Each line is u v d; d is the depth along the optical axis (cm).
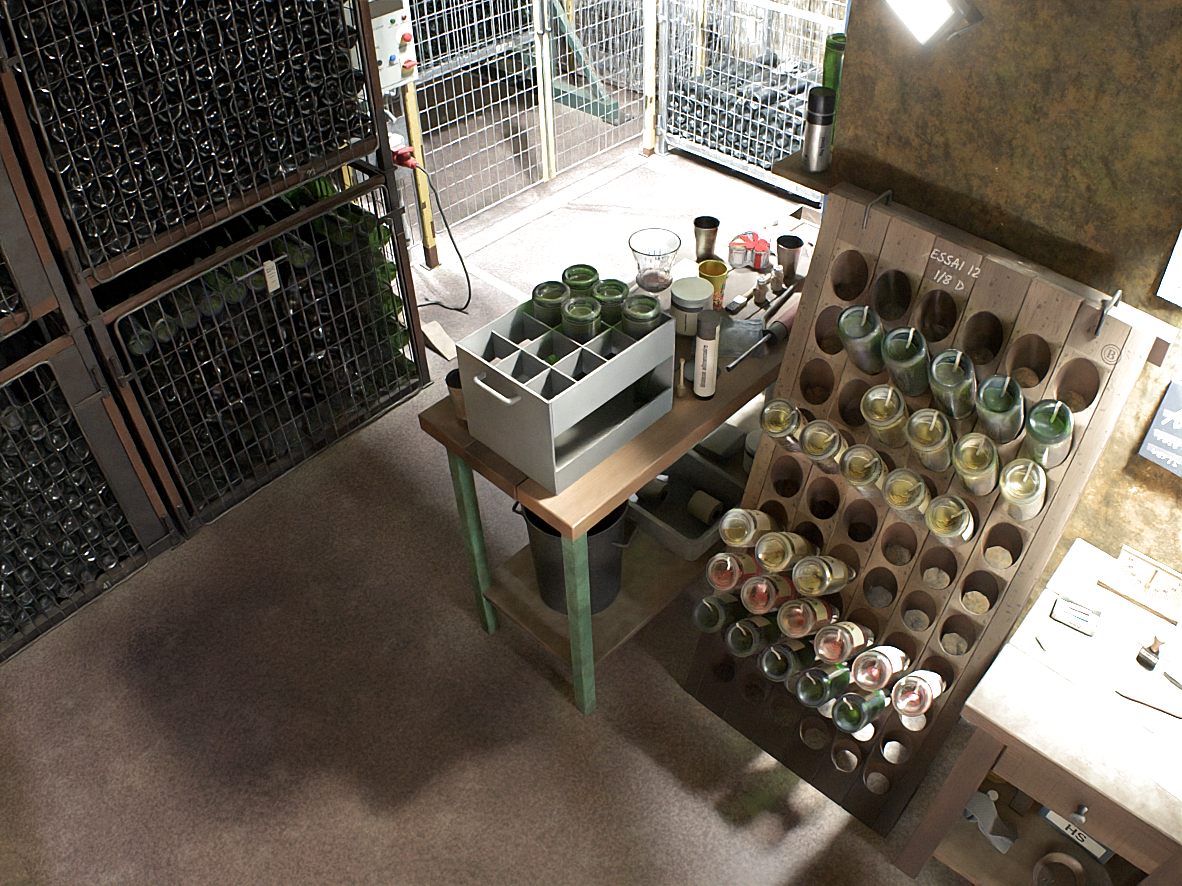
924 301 183.0
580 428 219.3
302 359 317.1
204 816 239.6
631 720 262.7
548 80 432.1
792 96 473.3
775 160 465.1
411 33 341.8
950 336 180.7
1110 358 159.1
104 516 286.9
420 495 329.6
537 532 239.3
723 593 246.3
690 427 219.8
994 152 170.3
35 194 253.2
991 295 172.0
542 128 445.5
